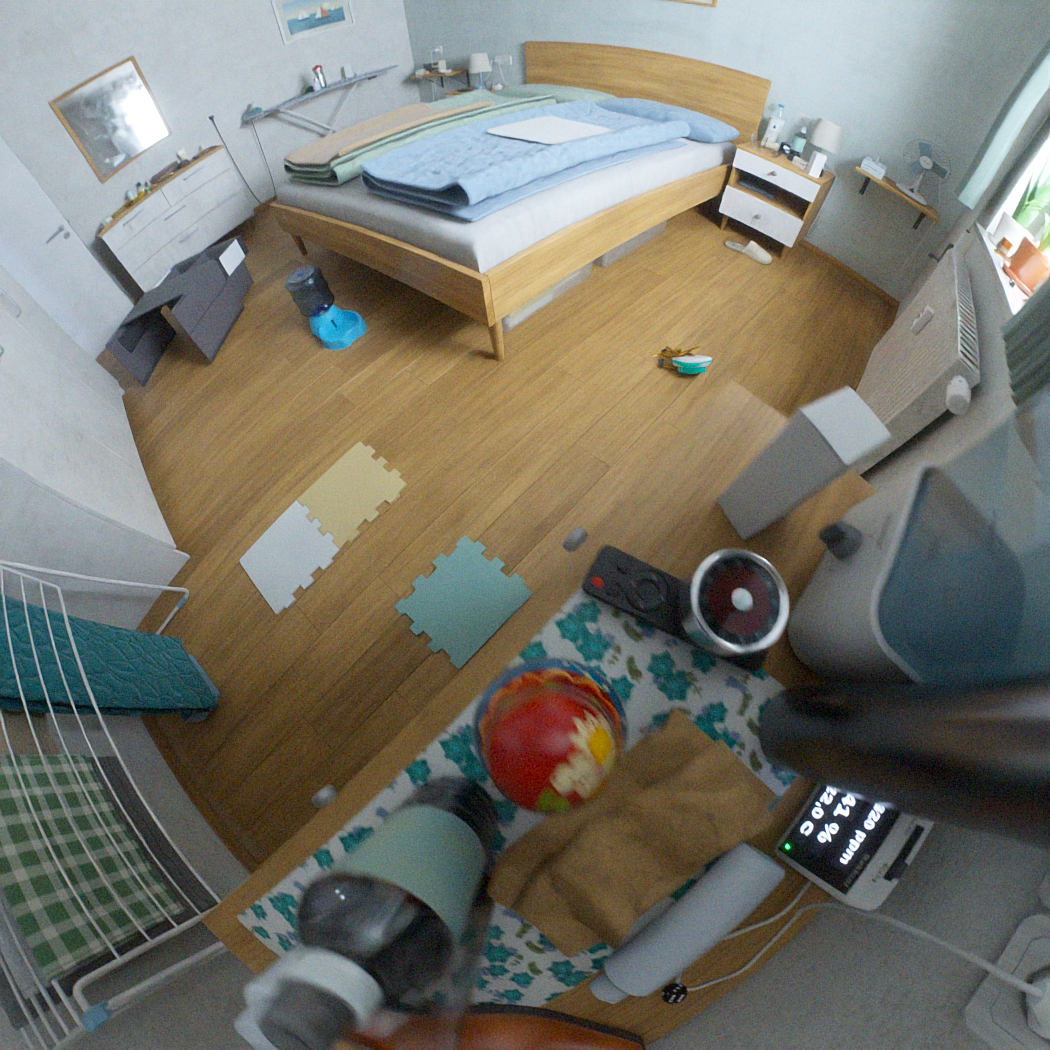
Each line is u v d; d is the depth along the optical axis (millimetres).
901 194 936
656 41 1045
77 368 974
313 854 220
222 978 292
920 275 1309
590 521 1165
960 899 83
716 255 1660
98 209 1014
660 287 1545
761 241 1744
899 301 1543
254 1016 52
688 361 1272
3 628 303
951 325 533
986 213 552
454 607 1074
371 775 248
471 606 1074
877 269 1507
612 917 169
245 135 1504
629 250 1654
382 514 1185
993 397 413
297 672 1015
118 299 1561
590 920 180
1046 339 160
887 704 146
